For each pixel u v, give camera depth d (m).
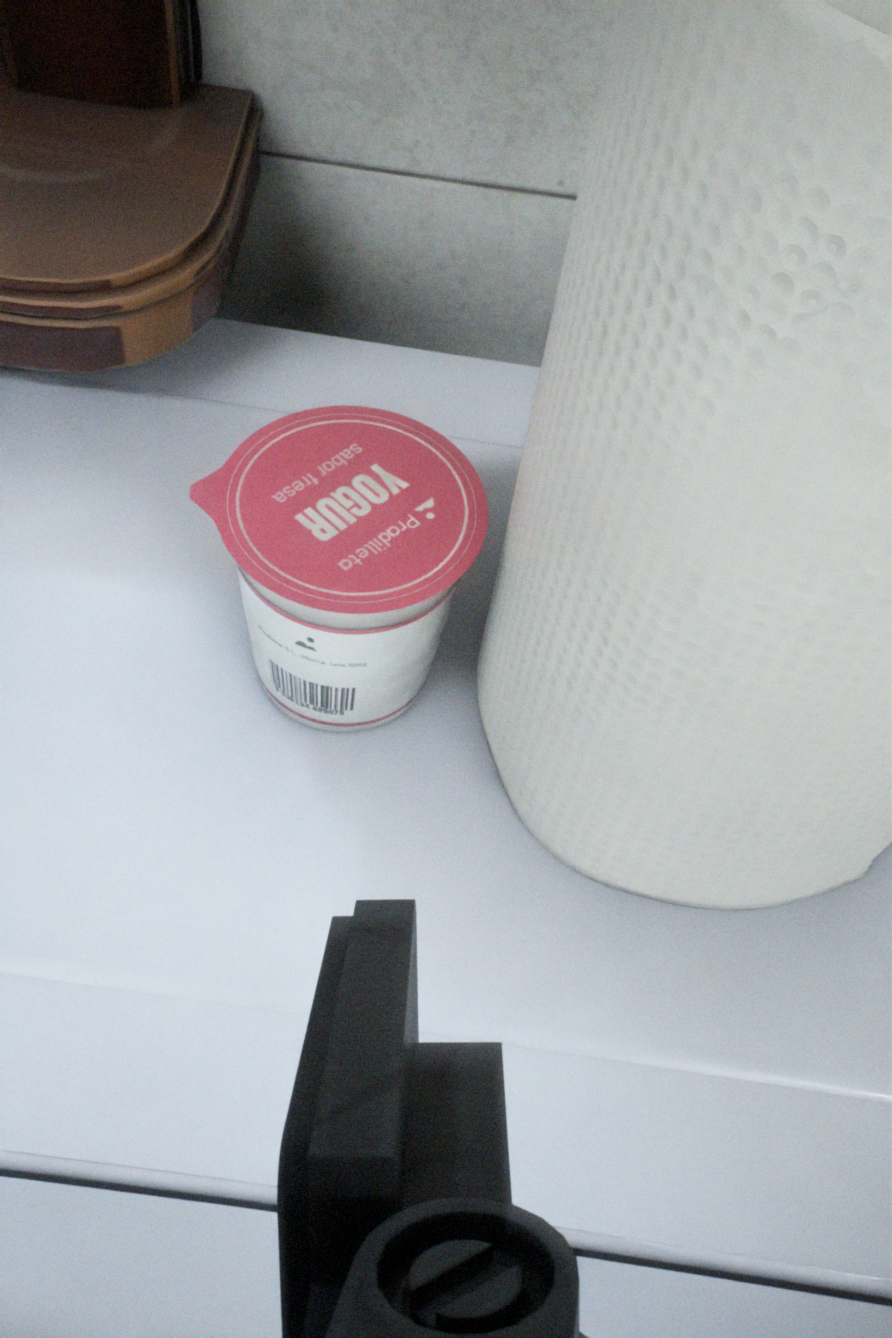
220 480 0.312
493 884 0.331
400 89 0.407
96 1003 0.306
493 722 0.345
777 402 0.203
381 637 0.310
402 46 0.396
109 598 0.370
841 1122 0.307
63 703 0.349
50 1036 0.301
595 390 0.237
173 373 0.424
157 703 0.352
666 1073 0.310
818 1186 0.299
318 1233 0.077
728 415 0.211
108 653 0.359
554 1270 0.070
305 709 0.342
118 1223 0.281
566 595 0.274
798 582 0.228
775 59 0.172
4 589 0.368
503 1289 0.070
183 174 0.383
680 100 0.190
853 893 0.340
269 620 0.314
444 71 0.401
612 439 0.237
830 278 0.184
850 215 0.177
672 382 0.216
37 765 0.338
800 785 0.281
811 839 0.304
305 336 0.440
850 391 0.195
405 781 0.345
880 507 0.210
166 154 0.388
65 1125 0.290
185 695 0.354
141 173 0.381
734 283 0.195
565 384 0.251
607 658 0.271
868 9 0.165
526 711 0.315
